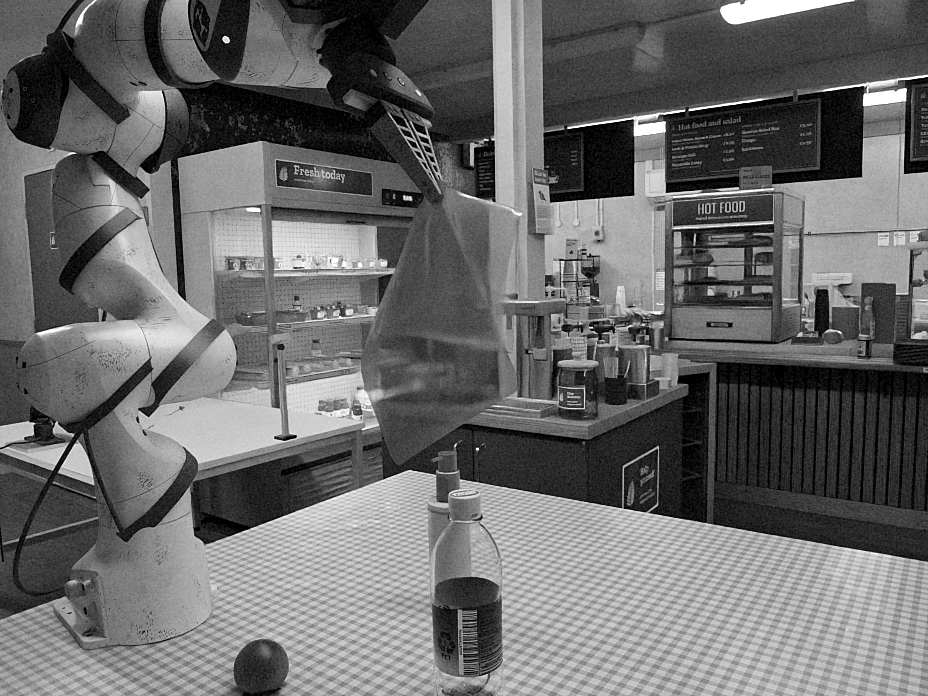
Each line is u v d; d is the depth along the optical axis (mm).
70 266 854
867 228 5857
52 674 783
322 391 4409
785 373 3791
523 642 838
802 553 1076
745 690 728
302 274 3803
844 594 936
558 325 2339
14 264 4621
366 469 3902
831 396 3668
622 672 769
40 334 794
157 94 904
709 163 4395
